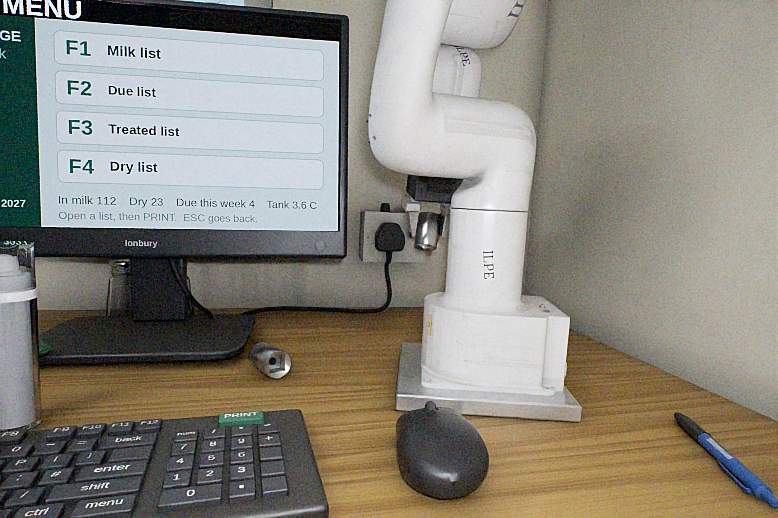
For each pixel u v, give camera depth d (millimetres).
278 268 860
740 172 539
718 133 566
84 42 568
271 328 717
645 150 675
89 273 788
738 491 351
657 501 334
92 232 584
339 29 616
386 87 415
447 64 562
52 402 441
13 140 562
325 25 612
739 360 538
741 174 538
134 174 586
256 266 851
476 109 457
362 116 860
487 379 473
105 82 574
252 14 597
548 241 904
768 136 510
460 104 454
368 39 844
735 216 544
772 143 506
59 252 579
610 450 402
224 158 602
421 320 808
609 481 356
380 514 306
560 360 477
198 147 596
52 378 495
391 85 409
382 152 453
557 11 886
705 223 581
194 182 598
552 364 478
